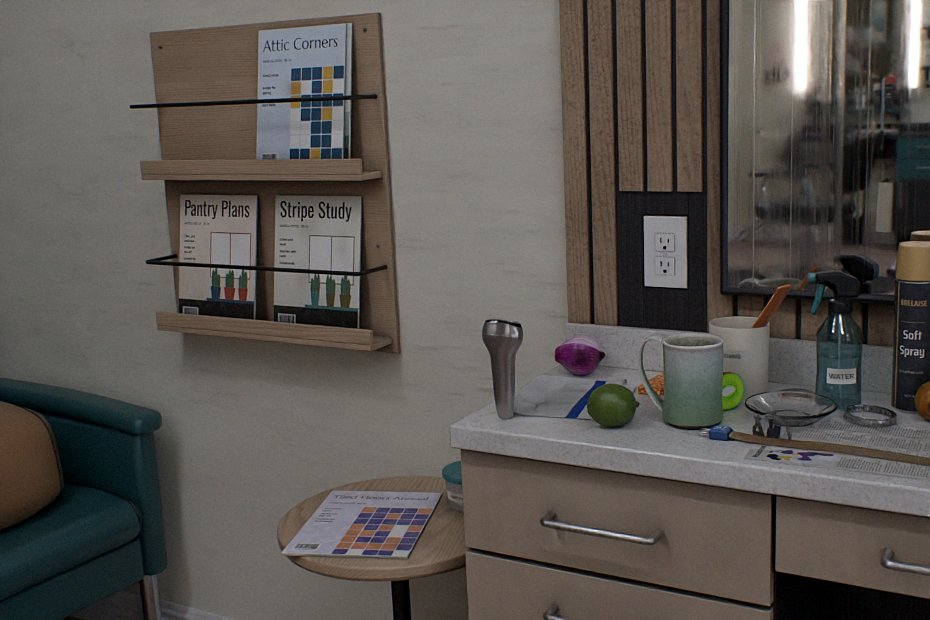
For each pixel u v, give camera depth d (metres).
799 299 1.680
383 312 2.090
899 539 1.290
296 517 1.902
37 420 2.283
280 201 2.155
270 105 2.089
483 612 1.618
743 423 1.514
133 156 2.362
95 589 2.298
